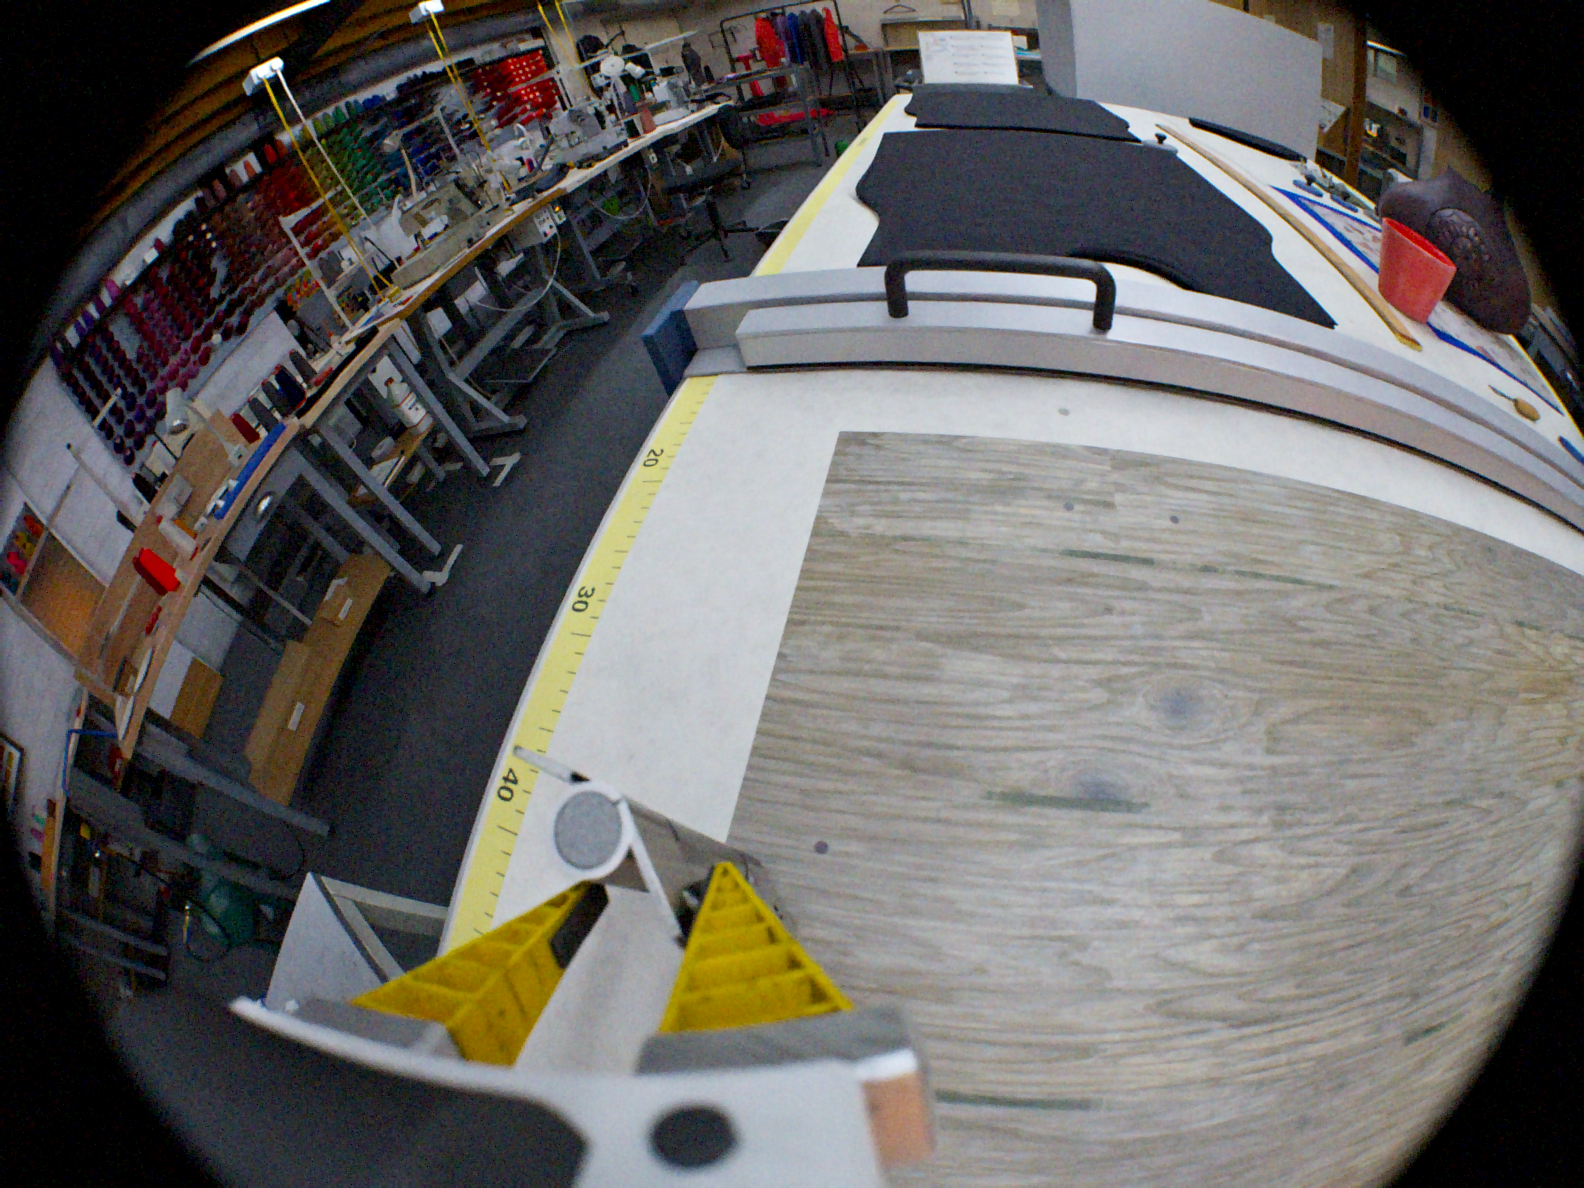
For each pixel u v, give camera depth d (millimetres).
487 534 1739
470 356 1936
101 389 824
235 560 917
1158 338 244
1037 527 234
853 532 254
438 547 1724
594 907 107
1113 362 261
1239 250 341
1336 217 424
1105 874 156
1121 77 987
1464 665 133
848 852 182
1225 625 189
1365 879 117
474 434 2094
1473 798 103
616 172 4575
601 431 1888
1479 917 73
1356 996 93
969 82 1577
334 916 320
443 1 1419
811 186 3131
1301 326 226
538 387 2238
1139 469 240
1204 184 456
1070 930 150
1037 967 146
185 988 911
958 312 282
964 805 182
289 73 861
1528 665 107
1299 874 131
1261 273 315
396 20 1231
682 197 2921
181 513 930
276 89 907
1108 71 988
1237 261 329
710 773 209
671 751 217
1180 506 223
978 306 283
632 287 2503
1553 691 88
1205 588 200
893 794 189
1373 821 127
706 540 272
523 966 74
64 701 801
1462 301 253
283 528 2329
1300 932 119
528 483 1833
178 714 1570
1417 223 249
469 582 1632
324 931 312
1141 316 258
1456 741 120
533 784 221
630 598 263
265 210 1488
